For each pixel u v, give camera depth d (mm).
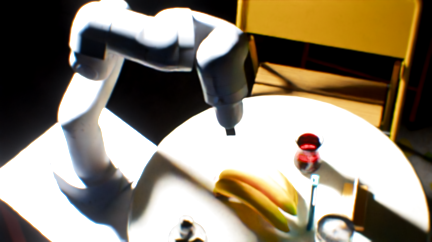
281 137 2065
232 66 1638
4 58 3197
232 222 1941
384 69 3141
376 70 3137
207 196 1979
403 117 3020
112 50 1669
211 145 2056
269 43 3214
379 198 1969
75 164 2004
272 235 1921
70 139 1930
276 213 1878
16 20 3296
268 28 2346
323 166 2019
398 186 1986
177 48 1644
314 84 2500
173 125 3016
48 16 3306
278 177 1923
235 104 1683
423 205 1957
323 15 2295
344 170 2012
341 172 2009
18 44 3231
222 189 1901
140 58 1662
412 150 2941
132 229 1935
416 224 1931
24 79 3139
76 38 1675
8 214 2203
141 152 2166
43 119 3039
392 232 1921
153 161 2033
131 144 2180
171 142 2062
